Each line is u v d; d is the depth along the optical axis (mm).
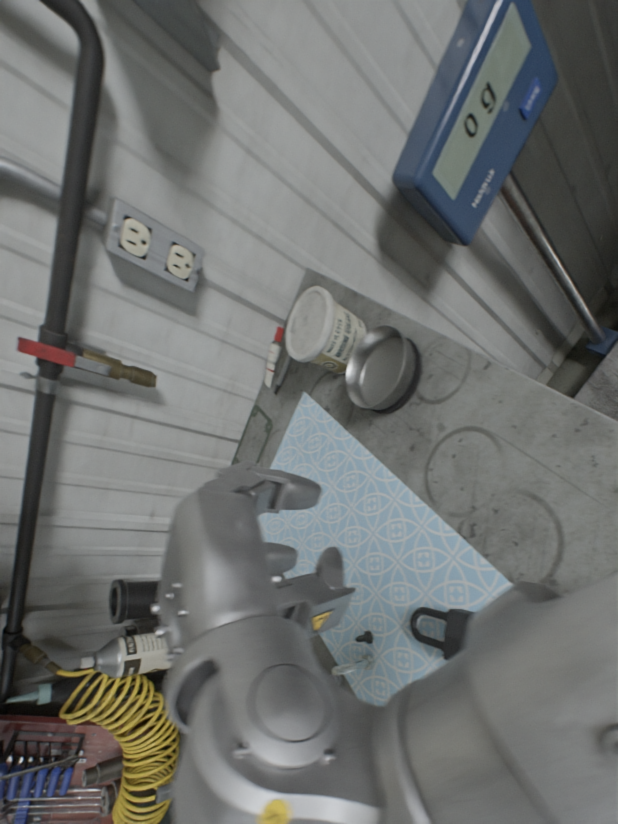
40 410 500
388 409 442
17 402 523
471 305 842
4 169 381
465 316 852
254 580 163
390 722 111
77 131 375
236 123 466
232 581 157
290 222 562
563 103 670
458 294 805
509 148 545
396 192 608
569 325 1075
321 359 469
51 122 395
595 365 1093
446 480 389
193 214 499
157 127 436
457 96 471
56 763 714
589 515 296
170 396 624
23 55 361
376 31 483
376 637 444
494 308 875
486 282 825
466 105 481
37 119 389
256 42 431
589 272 982
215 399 667
